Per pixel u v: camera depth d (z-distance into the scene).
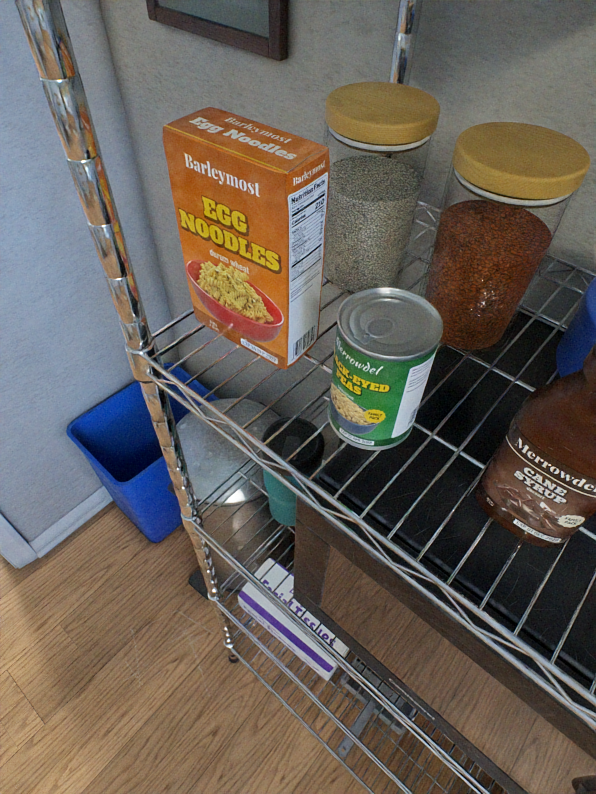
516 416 0.321
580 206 0.594
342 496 0.471
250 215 0.374
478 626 0.357
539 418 0.301
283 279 0.396
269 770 1.260
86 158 0.350
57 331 1.241
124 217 1.219
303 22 0.693
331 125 0.436
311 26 0.689
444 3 0.568
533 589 0.411
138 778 1.245
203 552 0.855
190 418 1.233
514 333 0.610
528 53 0.542
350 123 0.418
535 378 0.563
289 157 0.348
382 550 0.385
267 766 1.265
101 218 0.384
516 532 0.367
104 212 0.382
